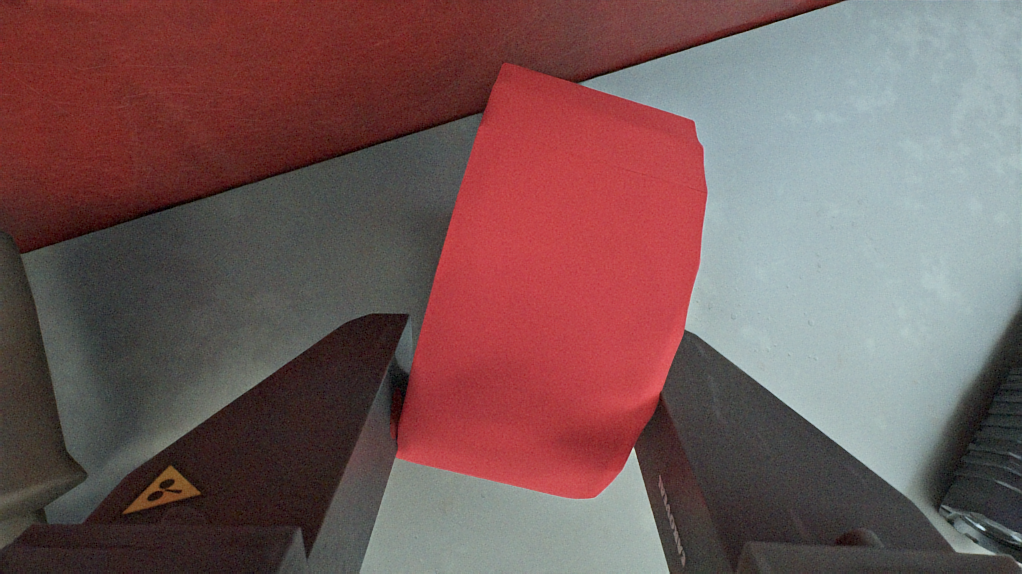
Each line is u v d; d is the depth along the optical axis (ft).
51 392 0.530
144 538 0.212
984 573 0.211
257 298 0.659
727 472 0.285
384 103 0.644
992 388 0.767
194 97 0.506
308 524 0.245
